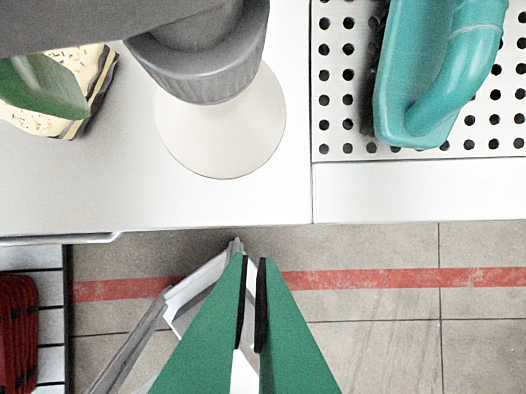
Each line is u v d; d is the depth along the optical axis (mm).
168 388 52
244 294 87
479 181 265
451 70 175
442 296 1210
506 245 1214
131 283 1147
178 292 1008
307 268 1179
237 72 67
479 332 1223
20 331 962
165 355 1165
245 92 104
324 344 1195
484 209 266
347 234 1182
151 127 249
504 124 264
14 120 204
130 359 696
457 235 1203
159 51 63
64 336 1061
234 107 107
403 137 218
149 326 853
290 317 76
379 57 245
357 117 258
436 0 215
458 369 1224
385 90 216
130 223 252
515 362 1234
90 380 1155
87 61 207
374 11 255
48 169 247
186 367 57
